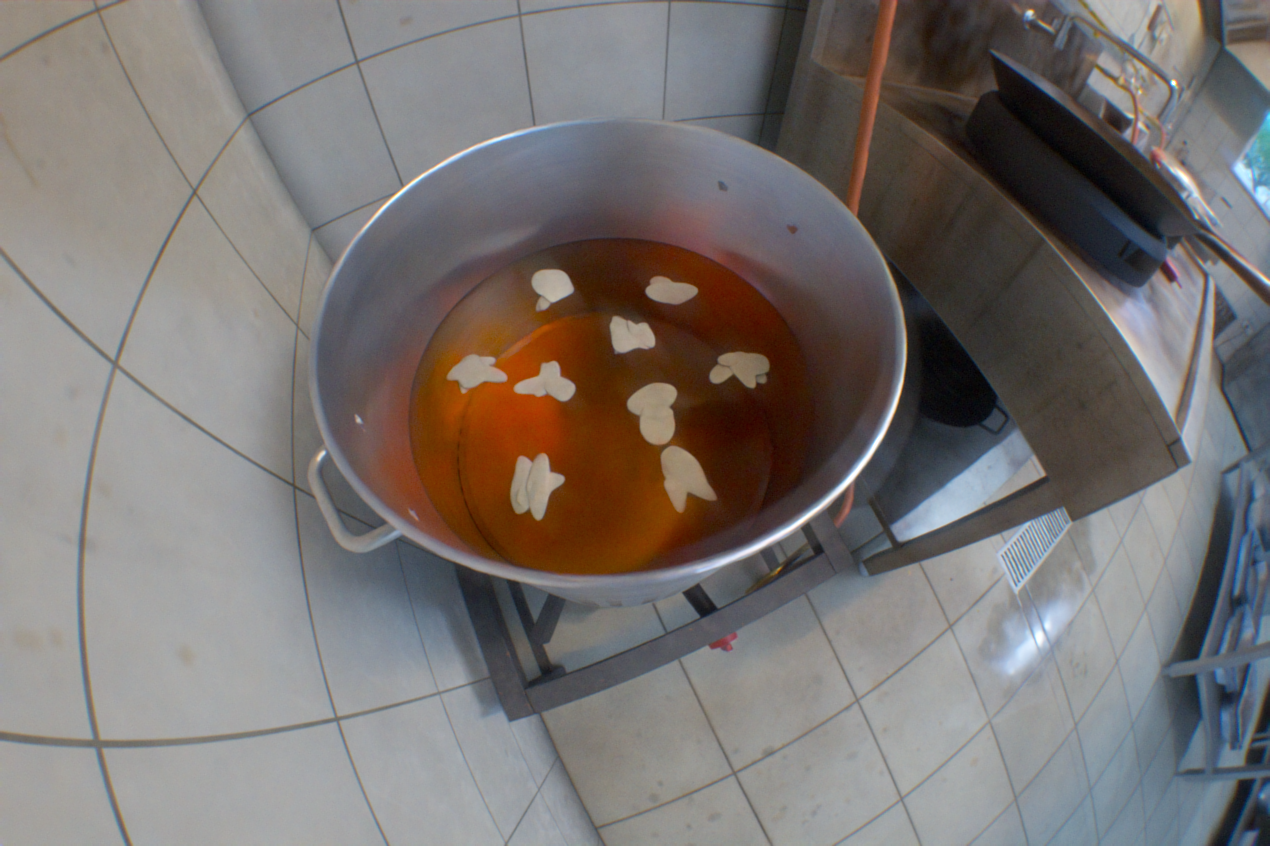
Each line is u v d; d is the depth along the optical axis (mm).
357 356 256
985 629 755
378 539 195
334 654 261
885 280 230
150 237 157
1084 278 288
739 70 523
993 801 533
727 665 762
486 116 462
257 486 250
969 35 416
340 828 151
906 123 370
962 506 718
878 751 651
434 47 351
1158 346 255
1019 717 632
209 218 232
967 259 382
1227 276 1065
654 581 151
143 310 153
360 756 219
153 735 75
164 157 161
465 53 375
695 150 324
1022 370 359
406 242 296
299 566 269
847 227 261
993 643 736
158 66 123
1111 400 254
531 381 345
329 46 285
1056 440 333
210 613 155
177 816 58
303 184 408
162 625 115
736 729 699
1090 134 218
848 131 458
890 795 596
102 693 59
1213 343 1384
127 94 100
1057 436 331
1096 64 481
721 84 539
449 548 155
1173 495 865
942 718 668
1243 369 933
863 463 172
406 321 328
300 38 257
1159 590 704
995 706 659
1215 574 656
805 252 318
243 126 283
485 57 390
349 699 248
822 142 512
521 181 345
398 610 407
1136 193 212
